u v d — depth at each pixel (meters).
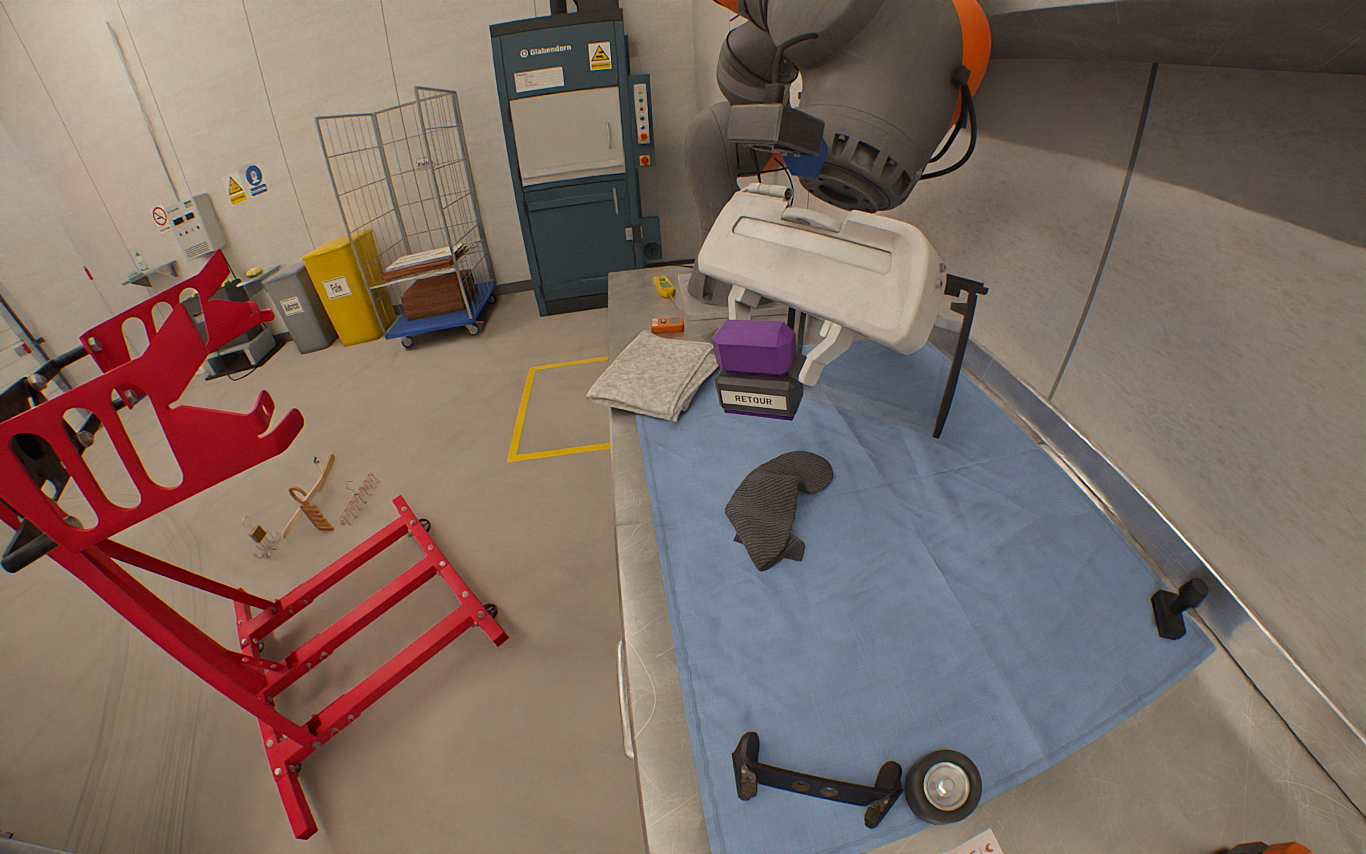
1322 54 0.143
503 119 2.352
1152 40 0.252
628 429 0.692
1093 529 0.478
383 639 1.250
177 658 0.621
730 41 0.587
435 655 1.225
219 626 1.179
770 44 0.556
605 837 0.840
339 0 1.951
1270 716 0.236
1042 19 0.299
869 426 0.674
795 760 0.321
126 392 0.684
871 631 0.414
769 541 0.494
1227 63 0.230
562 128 2.472
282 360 3.084
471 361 2.756
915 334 0.251
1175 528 0.391
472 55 2.486
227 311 0.937
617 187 2.779
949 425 0.668
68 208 1.947
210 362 2.900
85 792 0.596
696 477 0.604
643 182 3.358
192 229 2.390
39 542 0.316
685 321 0.988
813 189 0.310
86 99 1.592
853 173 0.263
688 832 0.277
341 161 2.678
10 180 1.516
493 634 1.176
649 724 0.353
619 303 1.088
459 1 2.215
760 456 0.632
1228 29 0.173
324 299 2.851
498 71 2.161
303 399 2.524
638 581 0.478
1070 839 0.222
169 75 1.780
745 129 0.231
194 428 0.432
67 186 1.854
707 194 0.888
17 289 1.679
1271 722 0.232
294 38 2.000
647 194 3.425
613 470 0.621
